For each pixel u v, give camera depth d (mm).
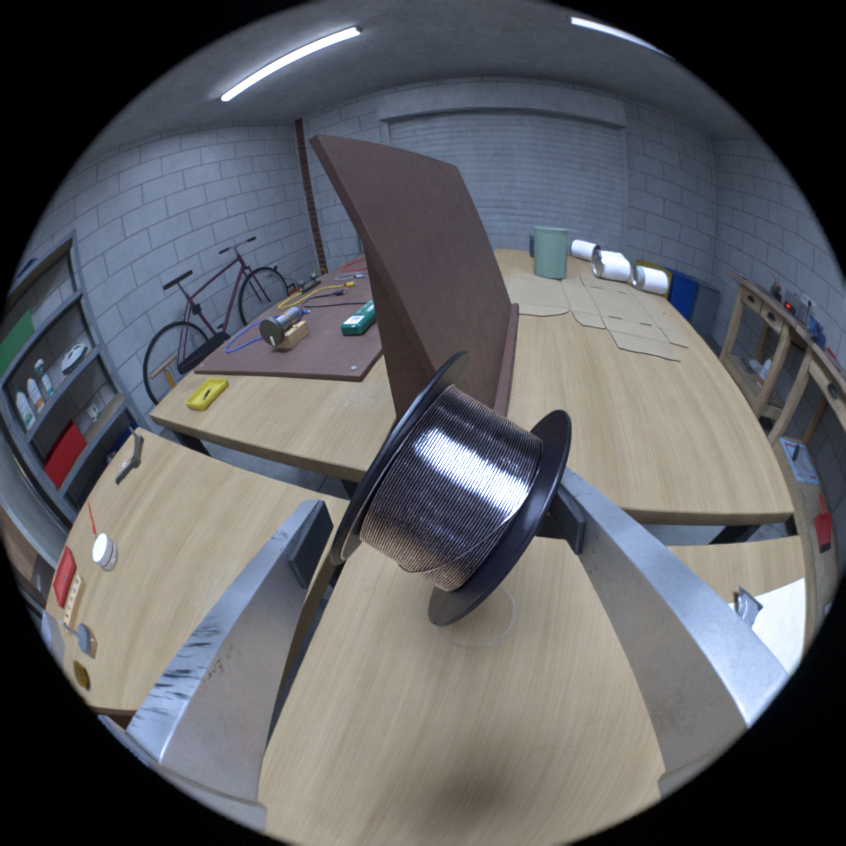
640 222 2009
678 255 2035
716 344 2055
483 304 380
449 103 1589
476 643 187
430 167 288
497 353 407
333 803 68
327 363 481
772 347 1134
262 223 2347
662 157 1342
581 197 2064
